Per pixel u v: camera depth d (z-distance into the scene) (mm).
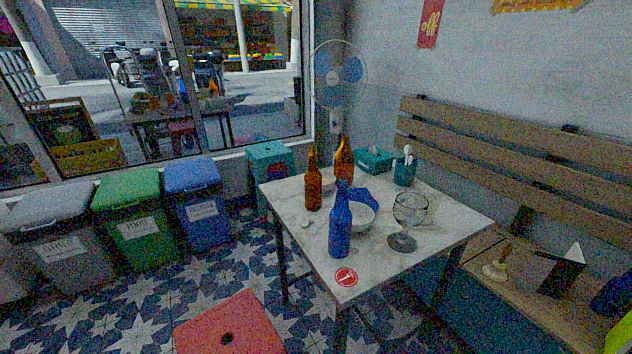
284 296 1314
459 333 1138
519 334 893
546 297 880
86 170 1718
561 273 827
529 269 872
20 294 1308
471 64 1167
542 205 1013
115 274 1487
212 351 737
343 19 1849
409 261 654
